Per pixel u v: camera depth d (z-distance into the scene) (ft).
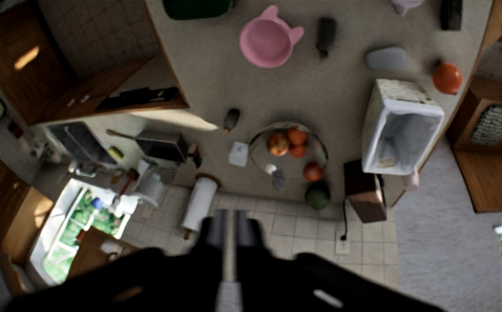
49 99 4.920
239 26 1.409
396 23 1.088
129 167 3.971
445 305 1.715
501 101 2.280
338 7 1.138
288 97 1.857
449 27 0.842
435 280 2.028
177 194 3.913
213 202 3.670
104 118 2.747
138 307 0.171
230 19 1.372
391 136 1.785
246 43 1.420
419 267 2.249
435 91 1.369
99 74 5.012
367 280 0.177
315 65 1.545
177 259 0.217
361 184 2.041
